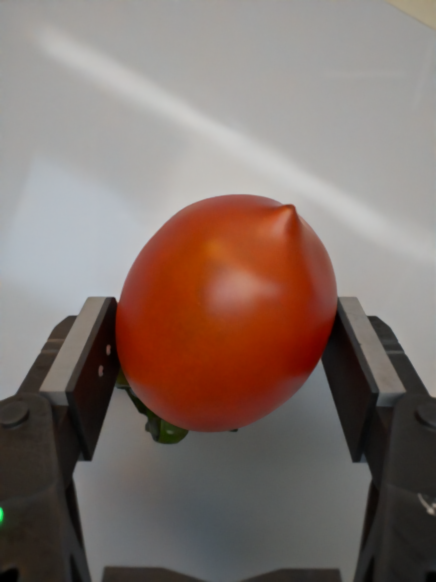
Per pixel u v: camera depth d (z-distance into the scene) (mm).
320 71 145
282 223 83
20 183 144
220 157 145
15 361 147
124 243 146
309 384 151
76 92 143
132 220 146
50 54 142
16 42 141
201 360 85
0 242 145
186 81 144
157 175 145
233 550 154
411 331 151
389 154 147
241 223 85
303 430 152
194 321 83
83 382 86
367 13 144
